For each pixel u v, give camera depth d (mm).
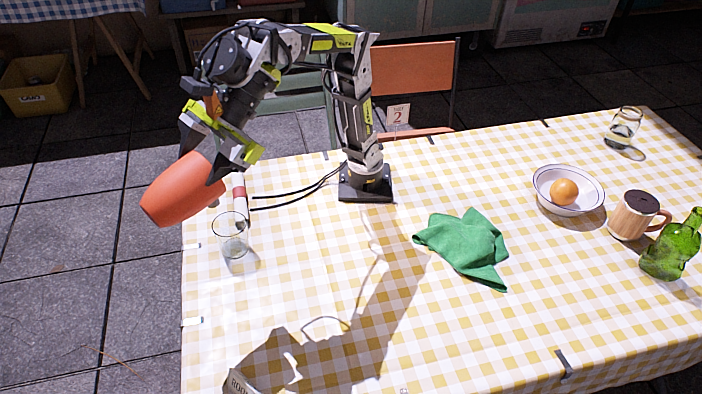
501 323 978
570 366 909
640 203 1088
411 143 1408
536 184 1227
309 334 952
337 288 1033
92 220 2150
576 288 1044
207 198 755
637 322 984
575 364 914
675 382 1646
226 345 932
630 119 1333
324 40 803
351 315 985
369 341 943
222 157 720
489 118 2789
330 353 923
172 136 2612
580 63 3293
